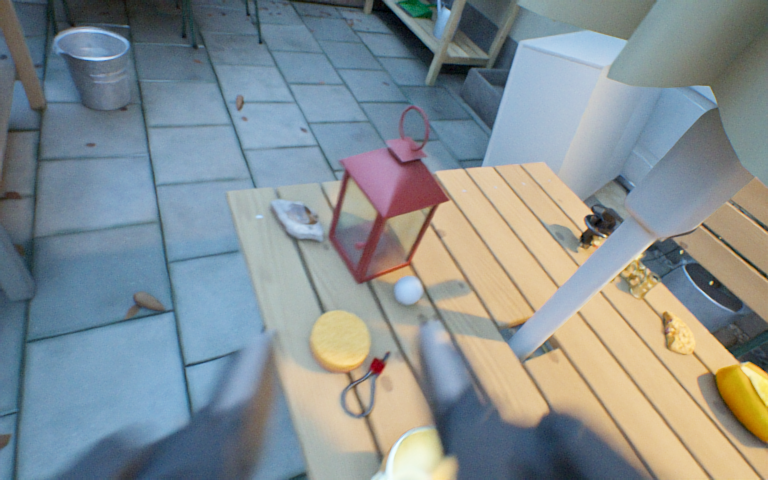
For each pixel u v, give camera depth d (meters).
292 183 1.881
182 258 1.471
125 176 1.656
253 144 1.994
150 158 1.767
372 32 3.316
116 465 0.081
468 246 0.764
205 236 1.560
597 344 0.686
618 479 0.075
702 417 0.641
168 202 1.623
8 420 1.033
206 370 1.236
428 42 2.857
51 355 1.155
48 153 1.634
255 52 2.604
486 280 0.718
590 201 2.439
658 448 0.585
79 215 1.481
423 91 2.841
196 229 1.571
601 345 0.687
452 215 0.813
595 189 2.346
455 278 0.702
